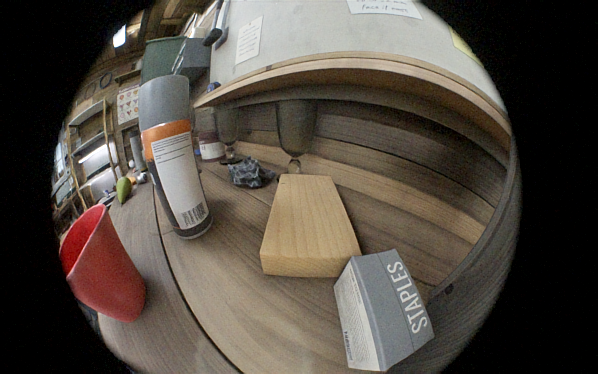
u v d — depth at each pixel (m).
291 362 0.057
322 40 0.167
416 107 0.135
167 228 0.172
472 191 0.110
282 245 0.119
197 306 0.090
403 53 0.095
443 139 0.133
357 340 0.052
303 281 0.125
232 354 0.058
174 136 0.107
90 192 0.663
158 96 0.075
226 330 0.077
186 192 0.139
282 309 0.100
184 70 0.395
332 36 0.150
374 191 0.255
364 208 0.231
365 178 0.259
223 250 0.153
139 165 0.376
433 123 0.137
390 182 0.226
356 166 0.272
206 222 0.177
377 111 0.202
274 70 0.180
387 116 0.194
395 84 0.120
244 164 0.318
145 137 0.089
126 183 0.228
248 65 0.305
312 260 0.111
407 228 0.180
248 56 0.286
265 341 0.073
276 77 0.191
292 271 0.123
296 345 0.070
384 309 0.052
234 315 0.091
